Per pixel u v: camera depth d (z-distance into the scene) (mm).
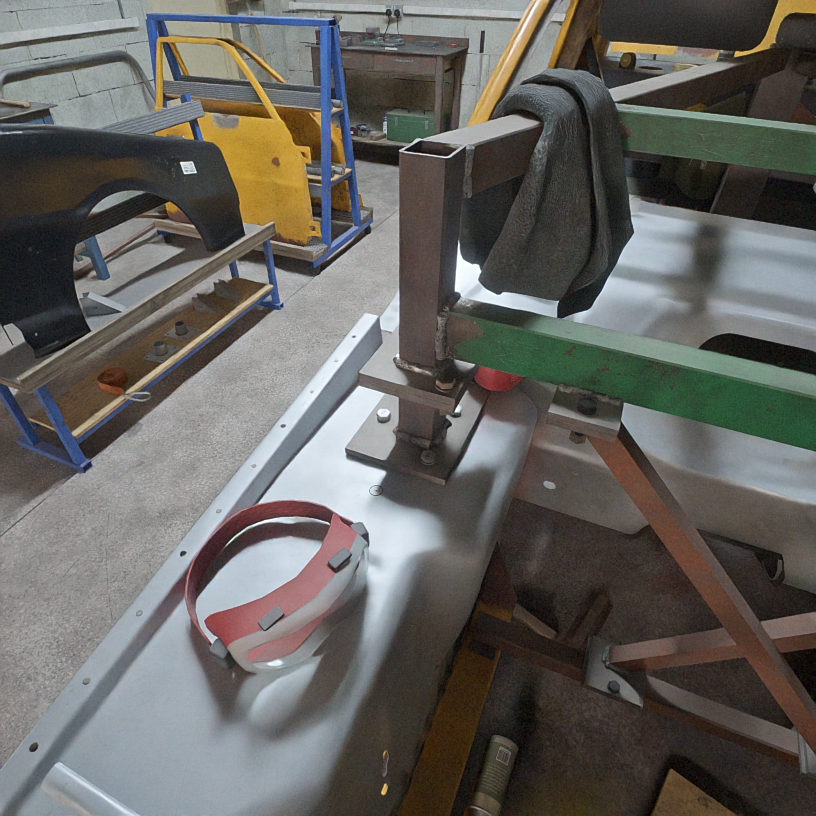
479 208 733
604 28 1233
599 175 583
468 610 695
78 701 470
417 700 733
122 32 3336
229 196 2370
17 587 1560
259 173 2936
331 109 2789
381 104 4756
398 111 4477
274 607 466
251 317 2735
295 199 2920
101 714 476
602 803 1171
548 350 551
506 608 1034
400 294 578
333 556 500
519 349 564
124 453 1988
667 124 657
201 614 544
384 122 4629
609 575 1614
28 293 1604
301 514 623
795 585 964
